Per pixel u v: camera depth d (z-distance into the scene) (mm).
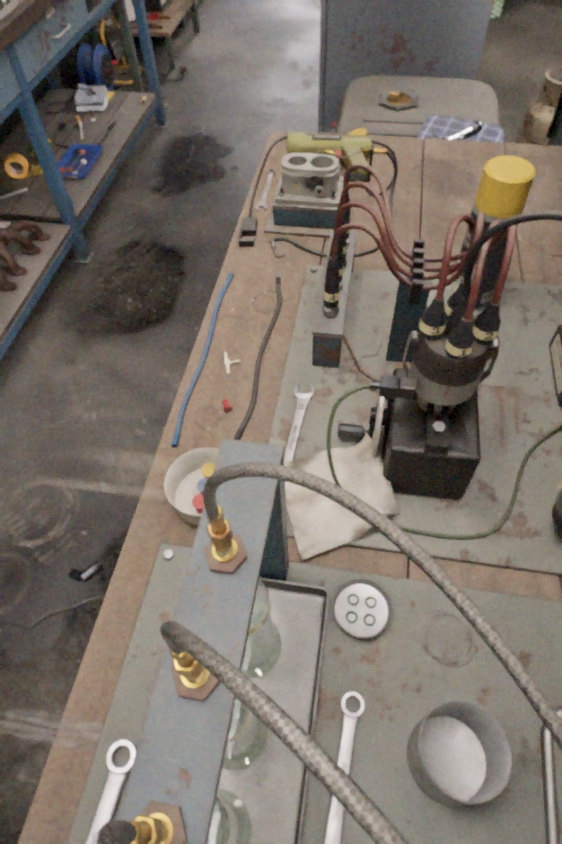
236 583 377
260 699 190
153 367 2045
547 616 593
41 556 1622
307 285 917
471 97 1582
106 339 2138
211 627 361
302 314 877
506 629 586
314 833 489
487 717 480
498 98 3188
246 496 417
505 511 666
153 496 700
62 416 1924
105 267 2395
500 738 474
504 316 861
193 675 313
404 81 1654
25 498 1737
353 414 759
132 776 314
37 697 1399
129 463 1802
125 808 305
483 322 532
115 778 511
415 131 1479
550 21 3823
